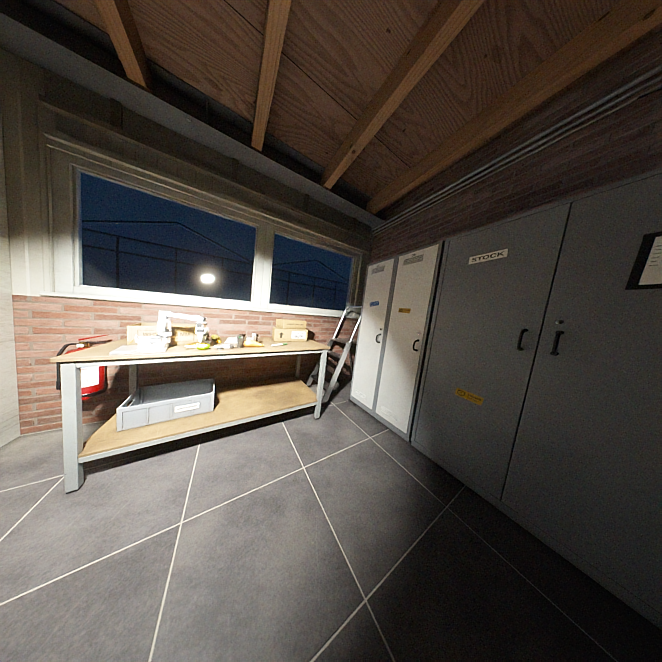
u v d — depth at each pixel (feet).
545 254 2.259
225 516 2.214
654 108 2.433
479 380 2.777
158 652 1.316
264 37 2.528
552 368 2.161
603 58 2.414
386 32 2.601
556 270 2.177
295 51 2.850
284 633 1.431
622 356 1.782
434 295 3.502
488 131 3.406
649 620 1.618
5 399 3.021
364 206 6.345
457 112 3.514
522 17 2.398
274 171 4.626
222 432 3.731
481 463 2.701
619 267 1.822
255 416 3.581
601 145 2.775
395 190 5.239
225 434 3.677
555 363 2.144
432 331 3.459
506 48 2.672
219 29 2.680
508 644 1.451
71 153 3.168
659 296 1.644
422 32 2.499
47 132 2.921
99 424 3.716
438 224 4.927
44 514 2.107
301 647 1.375
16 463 2.724
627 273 1.783
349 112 3.641
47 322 3.258
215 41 2.803
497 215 3.824
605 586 1.808
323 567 1.823
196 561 1.803
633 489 1.700
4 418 3.023
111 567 1.722
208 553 1.868
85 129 3.180
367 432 4.063
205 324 3.005
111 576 1.666
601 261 1.912
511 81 3.023
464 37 2.597
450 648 1.415
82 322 3.478
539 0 2.267
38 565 1.703
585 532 1.909
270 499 2.453
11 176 2.864
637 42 2.537
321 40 2.718
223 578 1.701
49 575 1.646
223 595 1.600
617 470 1.773
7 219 2.902
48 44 2.594
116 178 3.510
